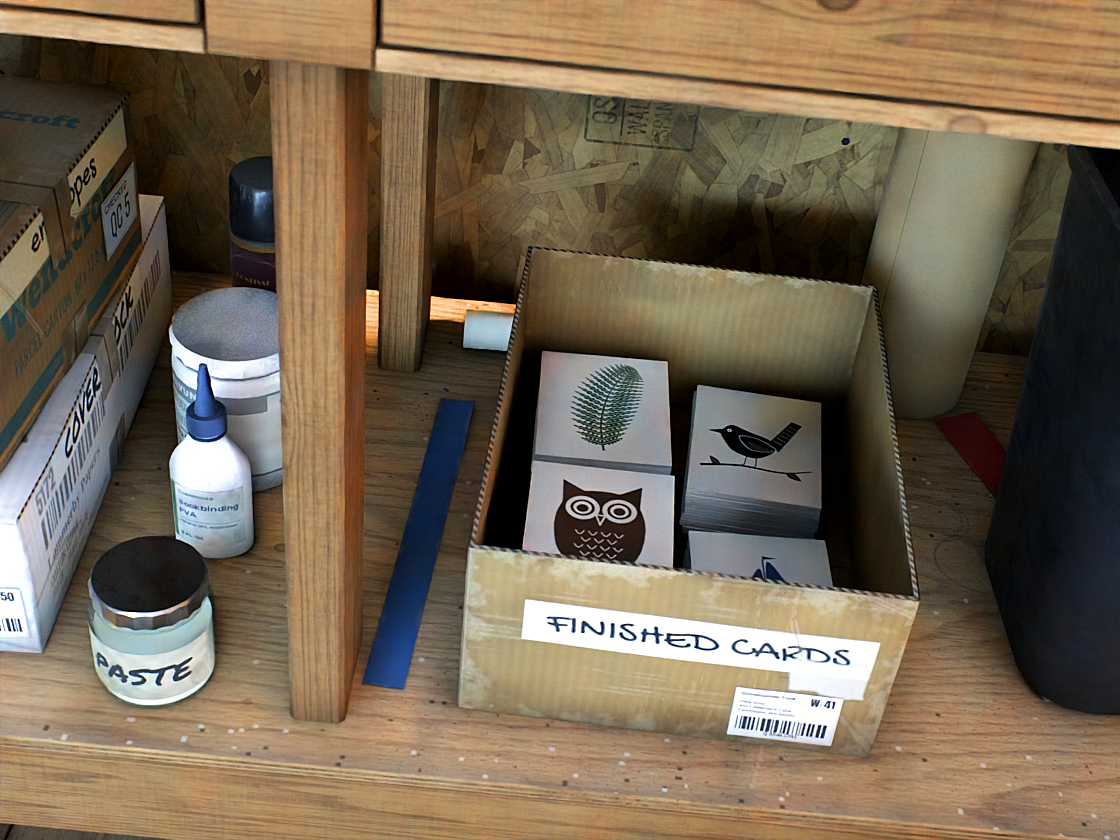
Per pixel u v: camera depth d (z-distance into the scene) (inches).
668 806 41.40
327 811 42.22
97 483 47.31
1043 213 58.59
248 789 41.79
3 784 42.15
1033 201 58.29
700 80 28.45
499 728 42.63
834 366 52.78
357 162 33.52
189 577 41.06
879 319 49.26
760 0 27.33
